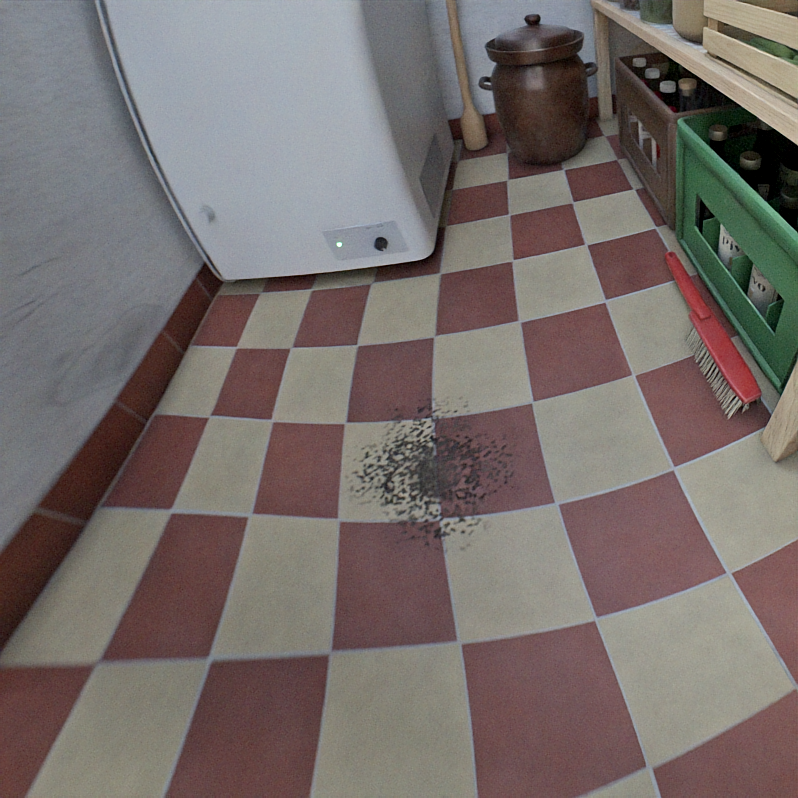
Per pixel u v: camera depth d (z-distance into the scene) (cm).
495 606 16.1
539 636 14.0
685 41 60.0
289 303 46.9
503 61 86.7
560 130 96.0
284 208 46.4
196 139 34.8
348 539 17.2
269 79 39.8
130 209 24.1
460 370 44.9
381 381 39.7
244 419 23.9
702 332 48.5
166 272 29.1
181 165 33.8
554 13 110.8
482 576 19.0
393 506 23.5
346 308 50.2
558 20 112.1
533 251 70.3
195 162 35.4
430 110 80.8
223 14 32.8
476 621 14.0
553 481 32.1
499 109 93.5
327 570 12.9
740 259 54.1
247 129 39.8
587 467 34.3
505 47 88.0
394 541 19.4
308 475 22.1
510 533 24.8
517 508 28.0
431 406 38.4
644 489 32.1
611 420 40.7
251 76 38.1
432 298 56.6
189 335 29.4
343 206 51.4
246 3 34.5
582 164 100.9
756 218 43.9
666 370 48.2
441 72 103.2
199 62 32.4
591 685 10.1
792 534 25.6
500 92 90.5
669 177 71.5
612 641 14.5
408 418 35.7
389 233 56.5
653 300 60.5
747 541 25.5
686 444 37.8
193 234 39.3
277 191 45.0
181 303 30.3
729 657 12.9
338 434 29.5
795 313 39.4
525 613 16.1
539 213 81.3
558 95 92.3
